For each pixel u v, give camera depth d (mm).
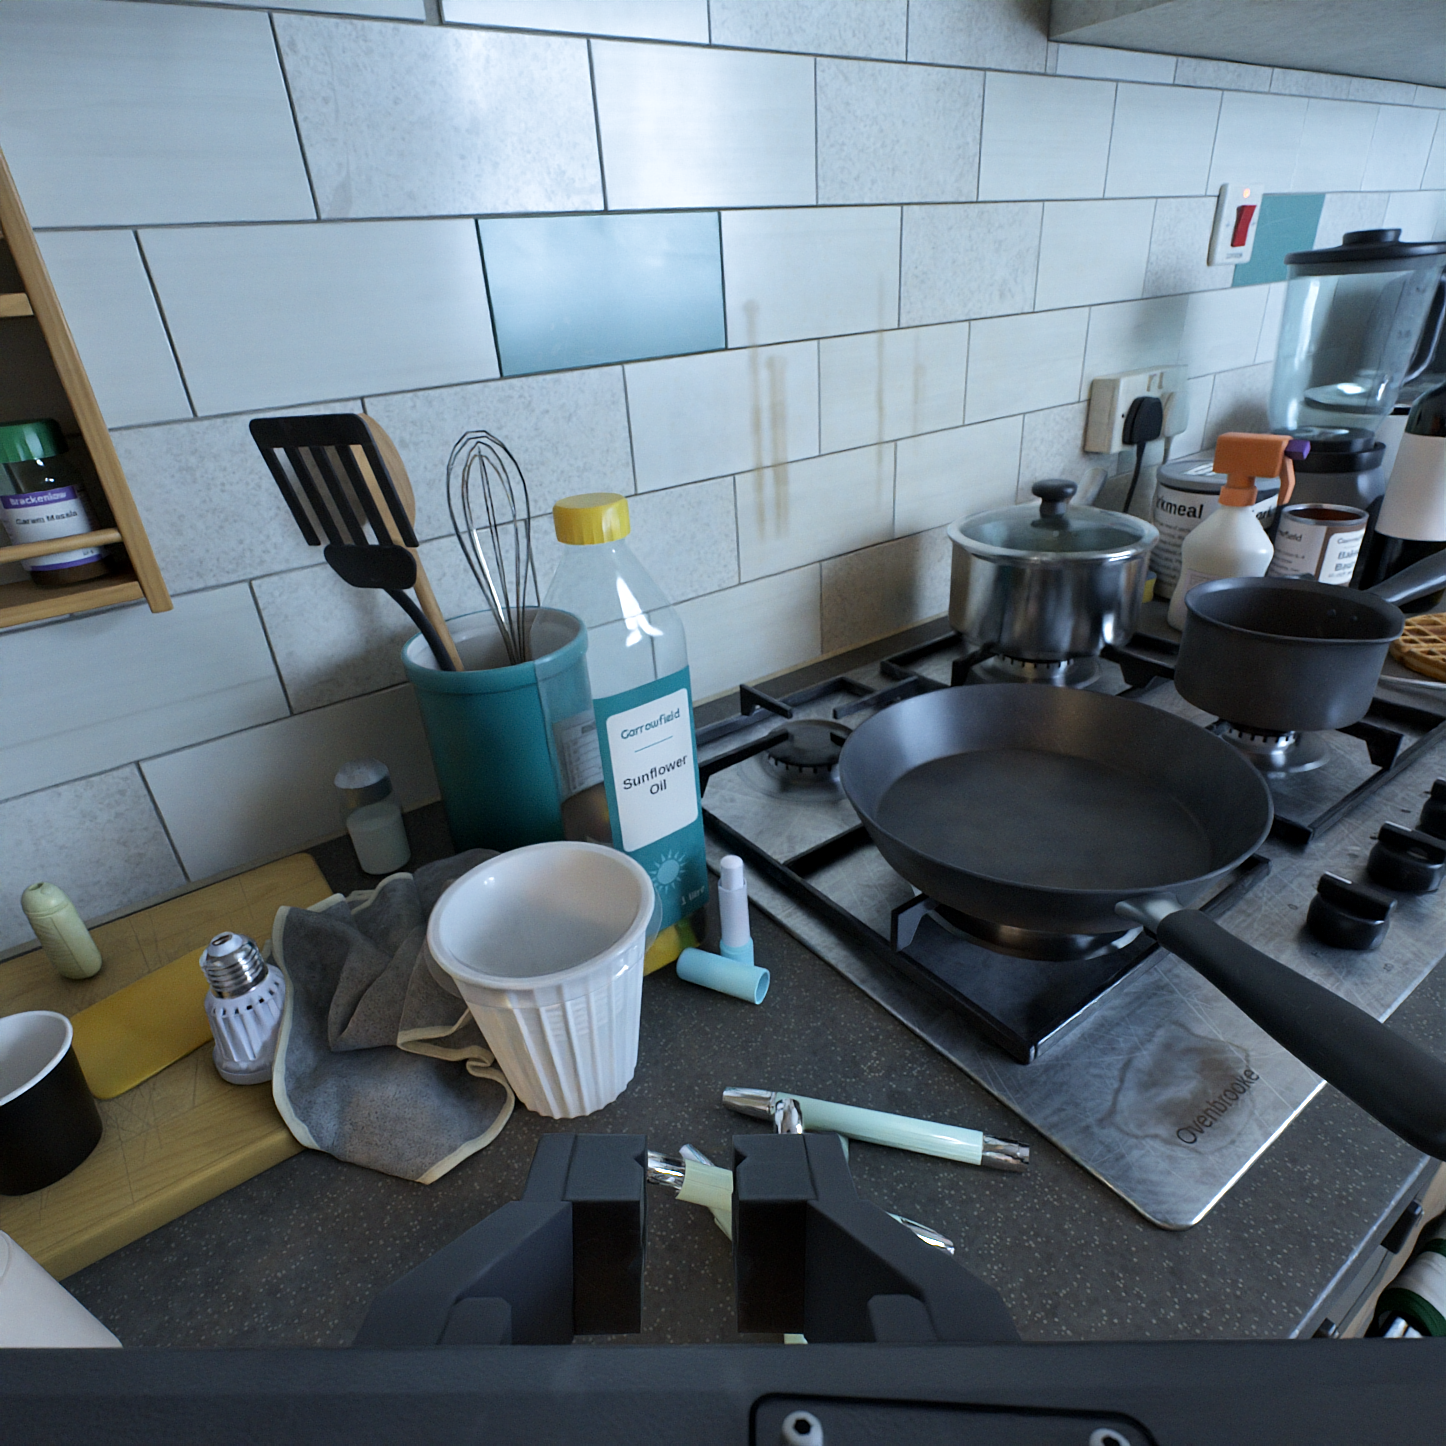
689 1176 320
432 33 525
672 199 646
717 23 619
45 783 546
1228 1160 374
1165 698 764
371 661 639
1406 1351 70
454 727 553
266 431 438
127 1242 379
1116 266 960
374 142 527
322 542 590
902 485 888
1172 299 1040
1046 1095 411
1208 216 1024
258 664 594
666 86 614
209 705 585
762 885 570
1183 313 1063
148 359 501
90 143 456
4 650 510
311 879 589
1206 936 365
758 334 729
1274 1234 350
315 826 658
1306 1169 373
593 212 620
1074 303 942
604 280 638
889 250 776
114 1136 411
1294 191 1109
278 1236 380
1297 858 554
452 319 588
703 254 676
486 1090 441
